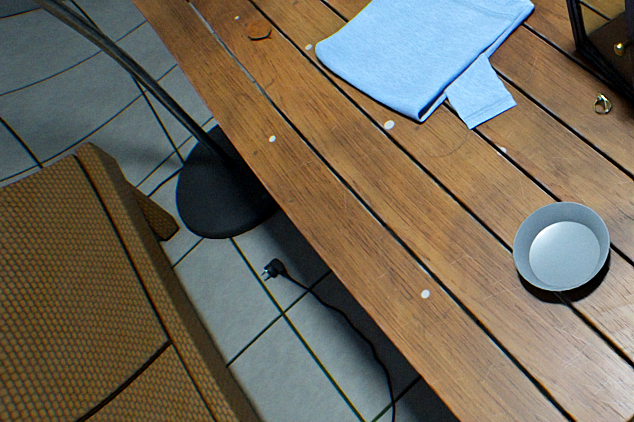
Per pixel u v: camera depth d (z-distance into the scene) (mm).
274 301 1555
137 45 2141
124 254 1280
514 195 743
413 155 790
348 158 800
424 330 676
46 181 1413
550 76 823
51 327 1211
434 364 657
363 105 839
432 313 684
